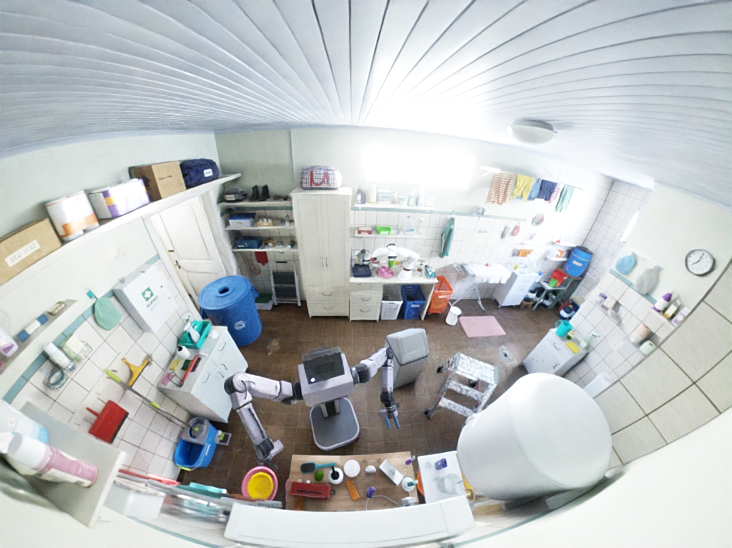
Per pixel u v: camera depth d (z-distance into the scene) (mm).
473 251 3109
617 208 2410
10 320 362
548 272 3484
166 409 1319
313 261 2548
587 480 314
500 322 3197
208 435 1453
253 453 1549
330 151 2217
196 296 2890
